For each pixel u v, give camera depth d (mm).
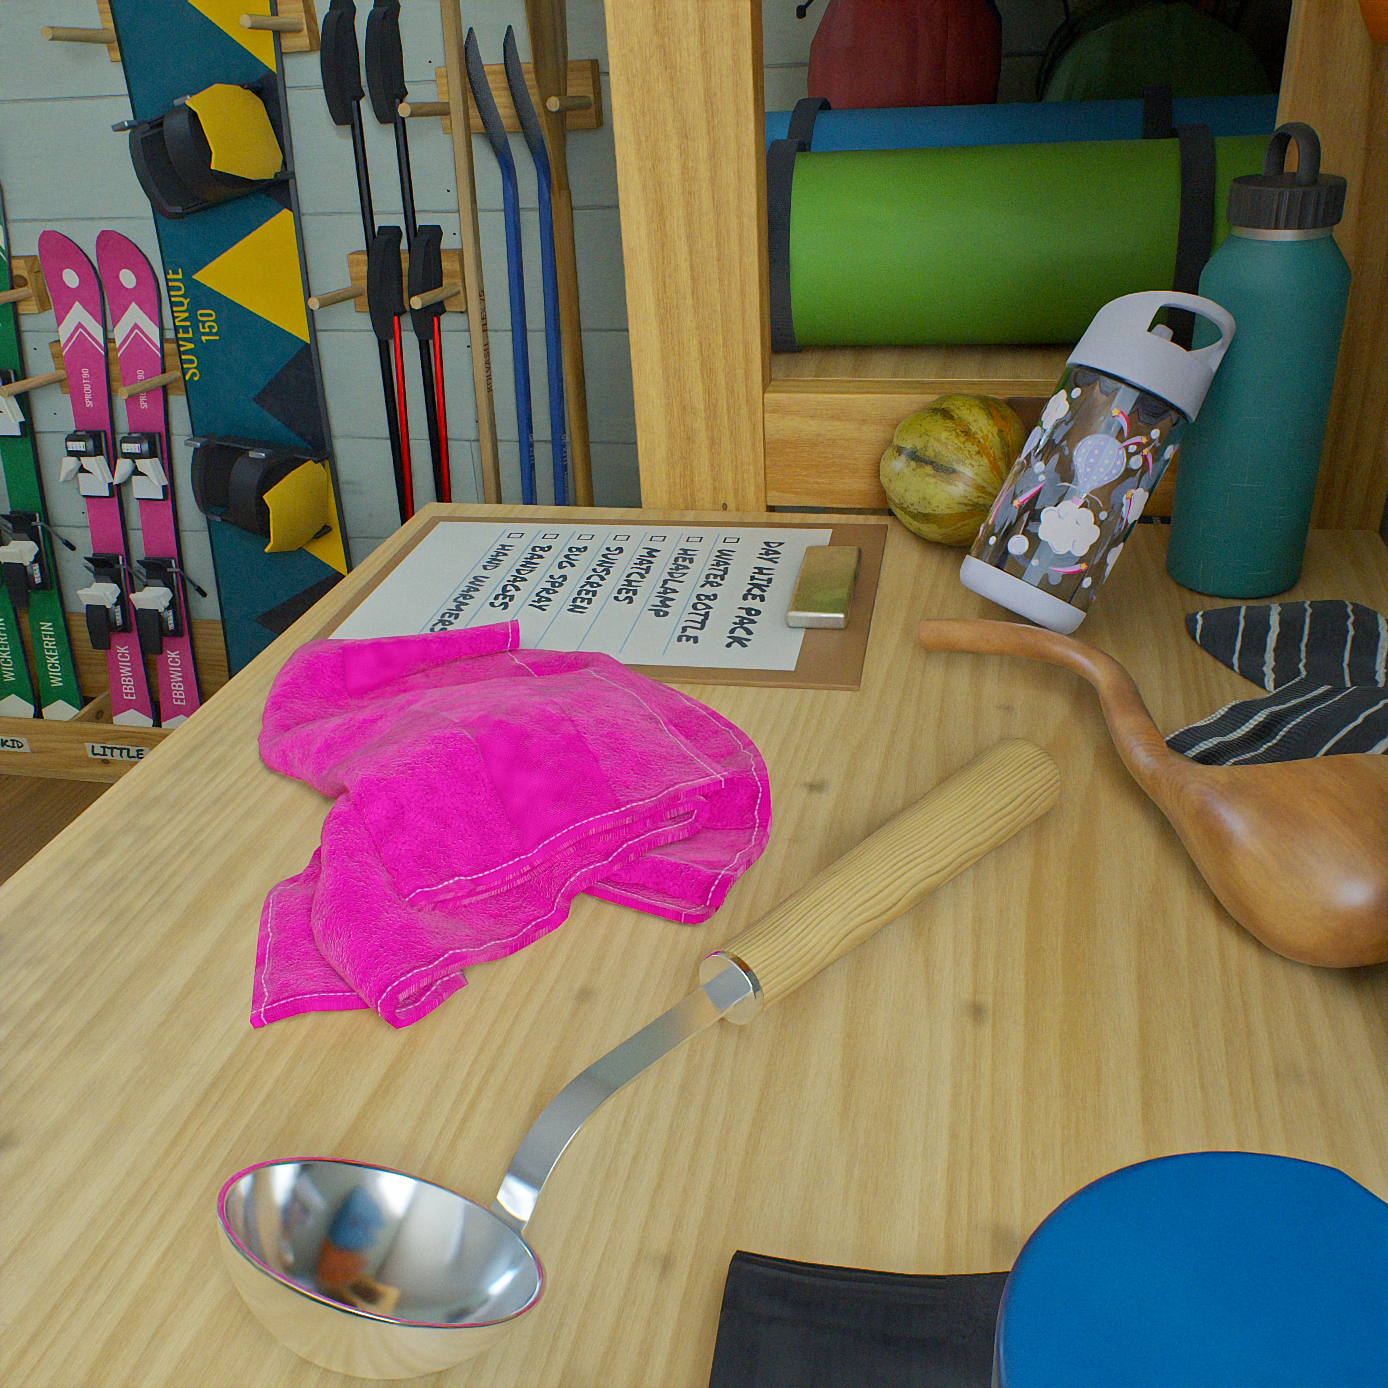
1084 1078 444
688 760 573
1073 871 544
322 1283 375
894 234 879
